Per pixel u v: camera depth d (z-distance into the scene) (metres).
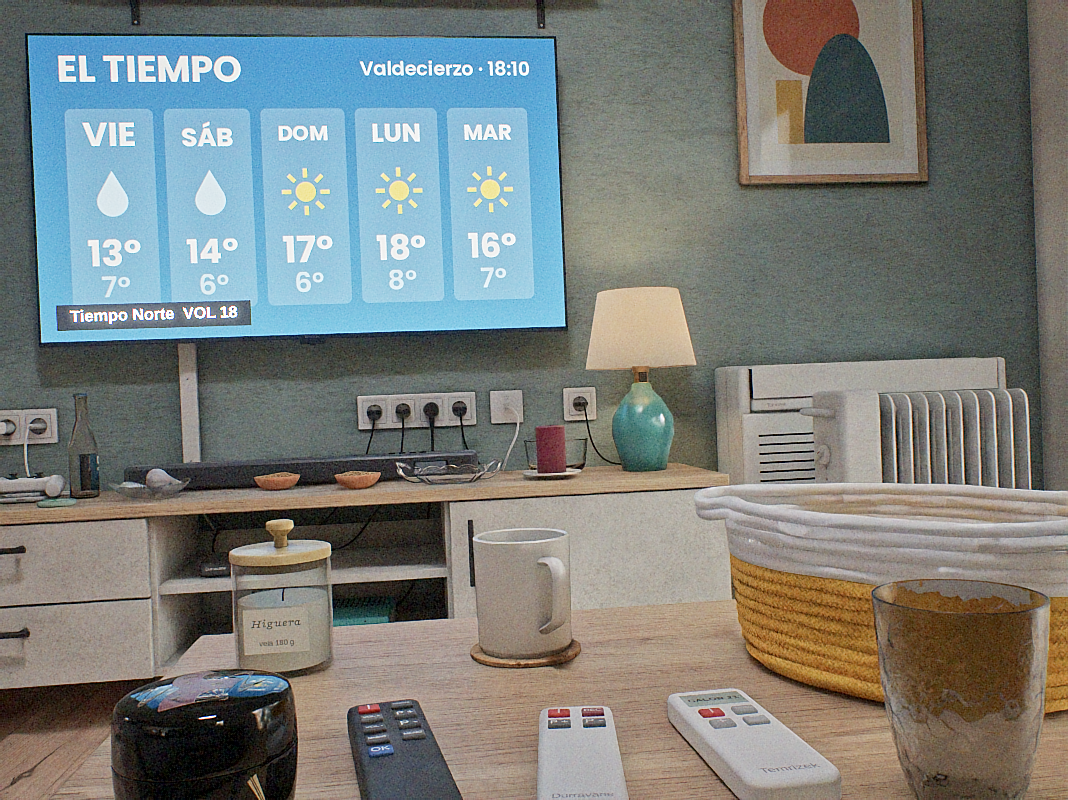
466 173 2.280
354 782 0.533
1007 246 2.558
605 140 2.422
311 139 2.235
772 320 2.478
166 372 2.292
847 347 2.504
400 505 2.363
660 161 2.440
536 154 2.301
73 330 2.171
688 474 2.032
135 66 2.186
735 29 2.442
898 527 0.605
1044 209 2.526
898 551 0.604
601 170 2.421
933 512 0.768
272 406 2.323
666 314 2.106
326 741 0.600
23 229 2.251
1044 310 2.543
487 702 0.664
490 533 0.815
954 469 2.035
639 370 2.182
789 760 0.494
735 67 2.453
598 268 2.421
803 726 0.592
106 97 2.178
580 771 0.491
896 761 0.532
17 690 2.199
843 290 2.502
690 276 2.451
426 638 0.850
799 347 2.488
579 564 1.964
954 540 0.587
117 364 2.278
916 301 2.527
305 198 2.234
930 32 2.528
